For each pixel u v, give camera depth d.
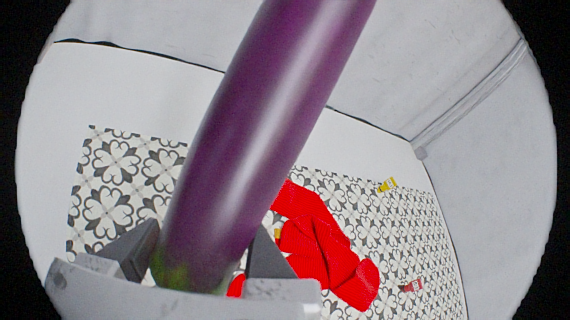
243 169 0.083
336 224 0.503
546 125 0.471
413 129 0.931
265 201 0.090
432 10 0.490
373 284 0.489
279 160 0.088
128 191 0.339
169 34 0.480
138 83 0.442
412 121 0.891
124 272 0.076
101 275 0.050
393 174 0.766
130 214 0.324
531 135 0.552
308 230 0.466
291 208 0.483
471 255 0.713
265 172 0.086
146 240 0.092
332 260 0.452
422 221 0.728
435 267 0.650
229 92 0.087
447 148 0.873
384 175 0.732
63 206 0.263
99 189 0.312
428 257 0.654
